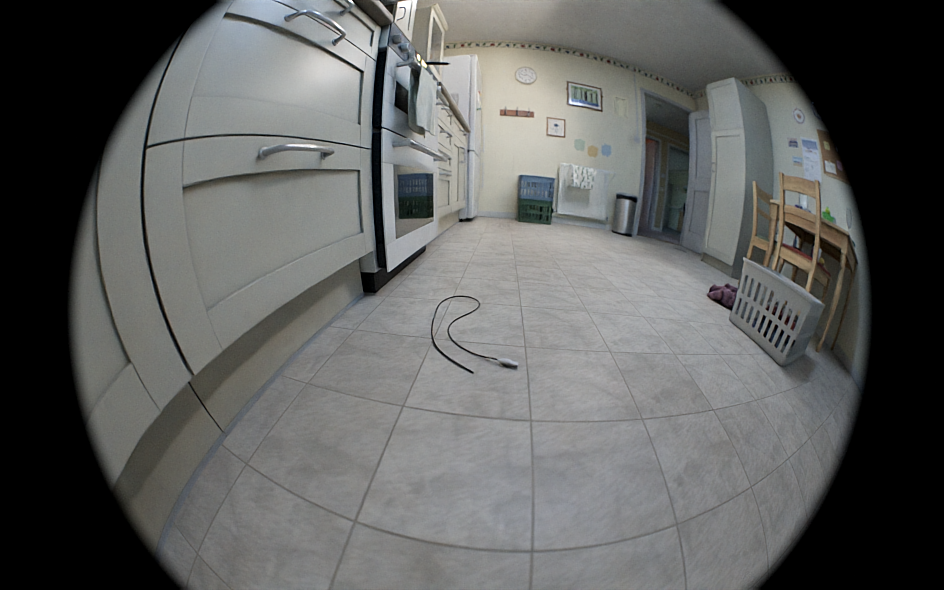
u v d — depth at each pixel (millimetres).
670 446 271
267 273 311
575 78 1846
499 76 1987
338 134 395
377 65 428
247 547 110
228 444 234
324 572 127
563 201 2555
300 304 466
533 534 197
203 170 142
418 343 532
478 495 247
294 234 361
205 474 166
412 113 606
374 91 478
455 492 250
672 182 6710
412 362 474
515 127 2292
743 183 971
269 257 311
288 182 314
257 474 212
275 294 327
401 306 687
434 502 236
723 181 1228
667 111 2400
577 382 426
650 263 1319
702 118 1451
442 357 491
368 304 695
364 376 429
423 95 564
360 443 302
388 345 520
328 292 567
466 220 2441
